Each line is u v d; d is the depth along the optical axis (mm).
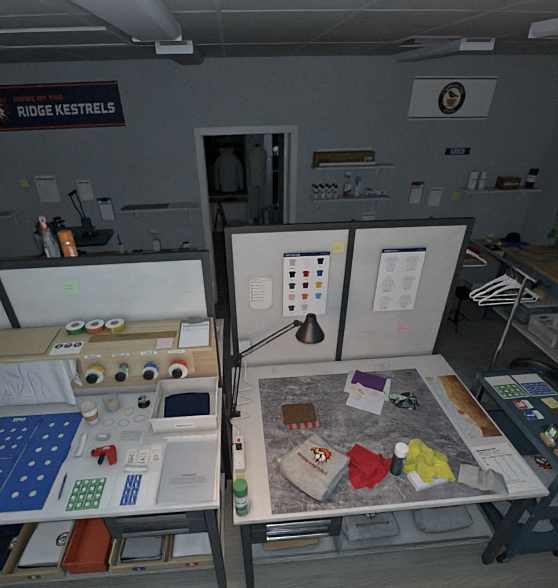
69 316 1923
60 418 2033
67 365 2032
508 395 2147
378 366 2592
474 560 2209
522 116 4029
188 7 1456
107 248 4469
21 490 1662
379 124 3972
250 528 1772
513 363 3635
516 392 2167
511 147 4195
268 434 2098
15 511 1580
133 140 3877
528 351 3950
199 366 2129
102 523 2242
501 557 2157
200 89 3682
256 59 3585
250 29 2000
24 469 1756
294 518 1698
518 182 4233
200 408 2023
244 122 3868
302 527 1799
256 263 2233
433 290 2425
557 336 3628
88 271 1801
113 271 1812
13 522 1560
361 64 3670
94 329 1843
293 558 2055
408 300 2437
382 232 2188
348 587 2105
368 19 1779
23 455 1825
